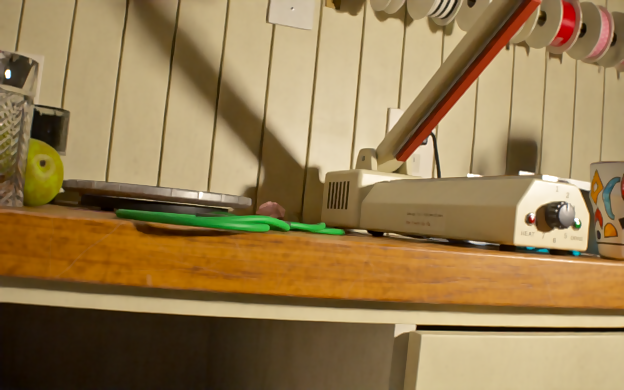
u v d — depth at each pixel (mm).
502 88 1195
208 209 779
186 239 447
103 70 964
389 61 1118
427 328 1054
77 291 443
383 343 535
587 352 564
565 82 1245
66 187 761
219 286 455
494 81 1189
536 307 568
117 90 974
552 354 551
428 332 520
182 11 1002
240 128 1034
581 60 1260
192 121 1009
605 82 1282
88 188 732
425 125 845
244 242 461
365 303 513
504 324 557
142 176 984
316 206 1076
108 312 971
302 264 475
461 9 1110
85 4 953
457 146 1163
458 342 518
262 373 788
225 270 456
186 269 448
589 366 565
